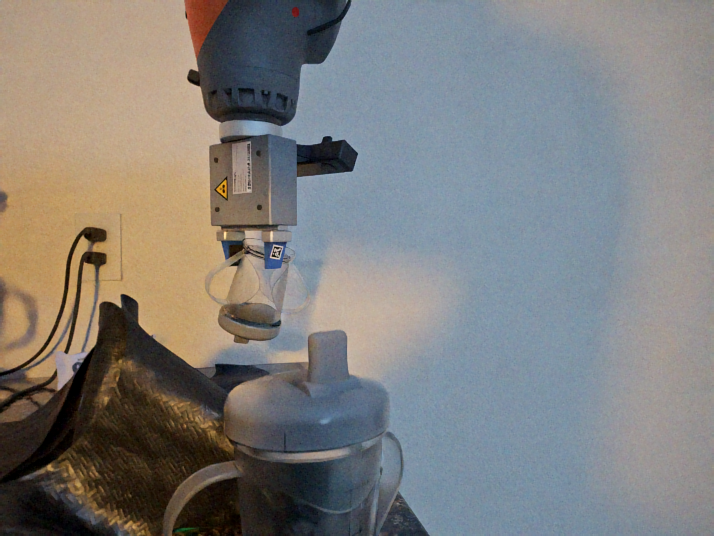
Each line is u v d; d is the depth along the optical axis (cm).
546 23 96.7
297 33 45.3
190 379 24.6
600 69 99.7
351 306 86.5
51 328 74.9
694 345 105.0
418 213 89.7
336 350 18.9
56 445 33.6
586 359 98.3
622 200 100.8
